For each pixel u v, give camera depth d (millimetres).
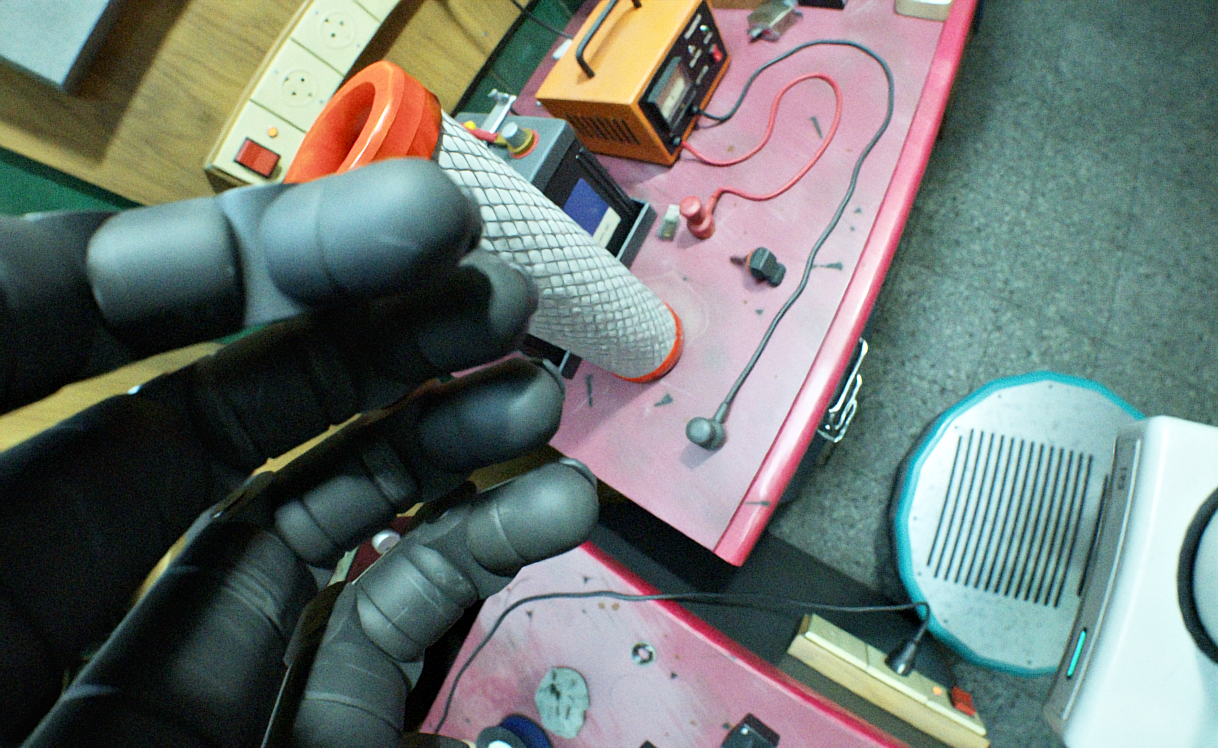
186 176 389
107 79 281
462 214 52
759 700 408
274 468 345
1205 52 755
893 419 1094
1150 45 847
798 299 439
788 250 454
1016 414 754
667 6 446
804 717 383
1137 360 808
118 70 286
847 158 443
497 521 89
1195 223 758
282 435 65
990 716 794
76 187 307
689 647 455
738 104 514
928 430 904
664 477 462
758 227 475
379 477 82
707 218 479
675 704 444
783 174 474
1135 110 866
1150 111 842
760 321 453
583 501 90
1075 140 956
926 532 792
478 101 674
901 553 808
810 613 660
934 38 417
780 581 768
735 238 484
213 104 378
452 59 586
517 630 553
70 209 310
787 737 384
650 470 471
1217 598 176
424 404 88
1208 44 750
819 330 424
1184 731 178
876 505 1067
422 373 75
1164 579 217
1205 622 186
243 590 55
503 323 71
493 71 667
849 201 434
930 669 596
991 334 1012
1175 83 804
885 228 412
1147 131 845
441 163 196
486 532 89
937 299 1096
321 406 69
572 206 433
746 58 530
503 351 74
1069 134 966
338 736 54
